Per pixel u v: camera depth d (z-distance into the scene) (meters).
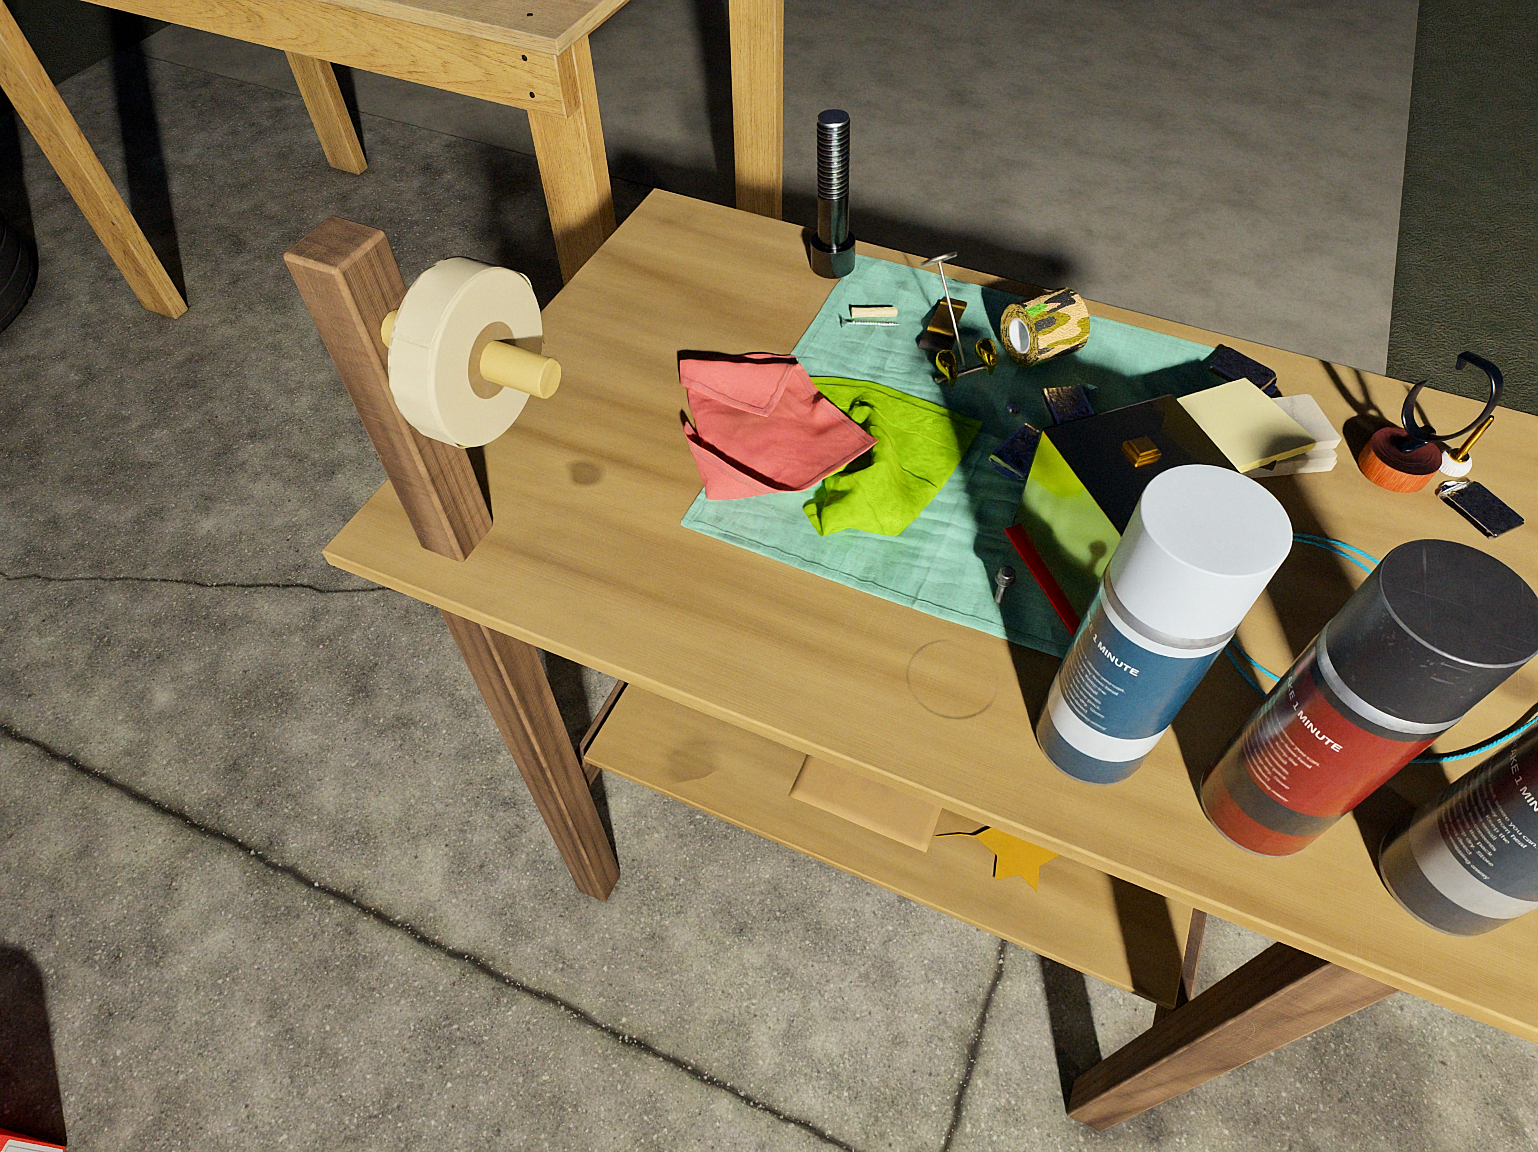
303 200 2.292
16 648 1.541
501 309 0.502
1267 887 0.536
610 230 1.371
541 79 1.158
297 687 1.501
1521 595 0.396
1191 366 0.791
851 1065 1.187
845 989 1.240
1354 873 0.541
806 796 1.052
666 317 0.827
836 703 0.603
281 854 1.342
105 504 1.723
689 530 0.686
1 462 1.782
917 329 0.818
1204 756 0.583
